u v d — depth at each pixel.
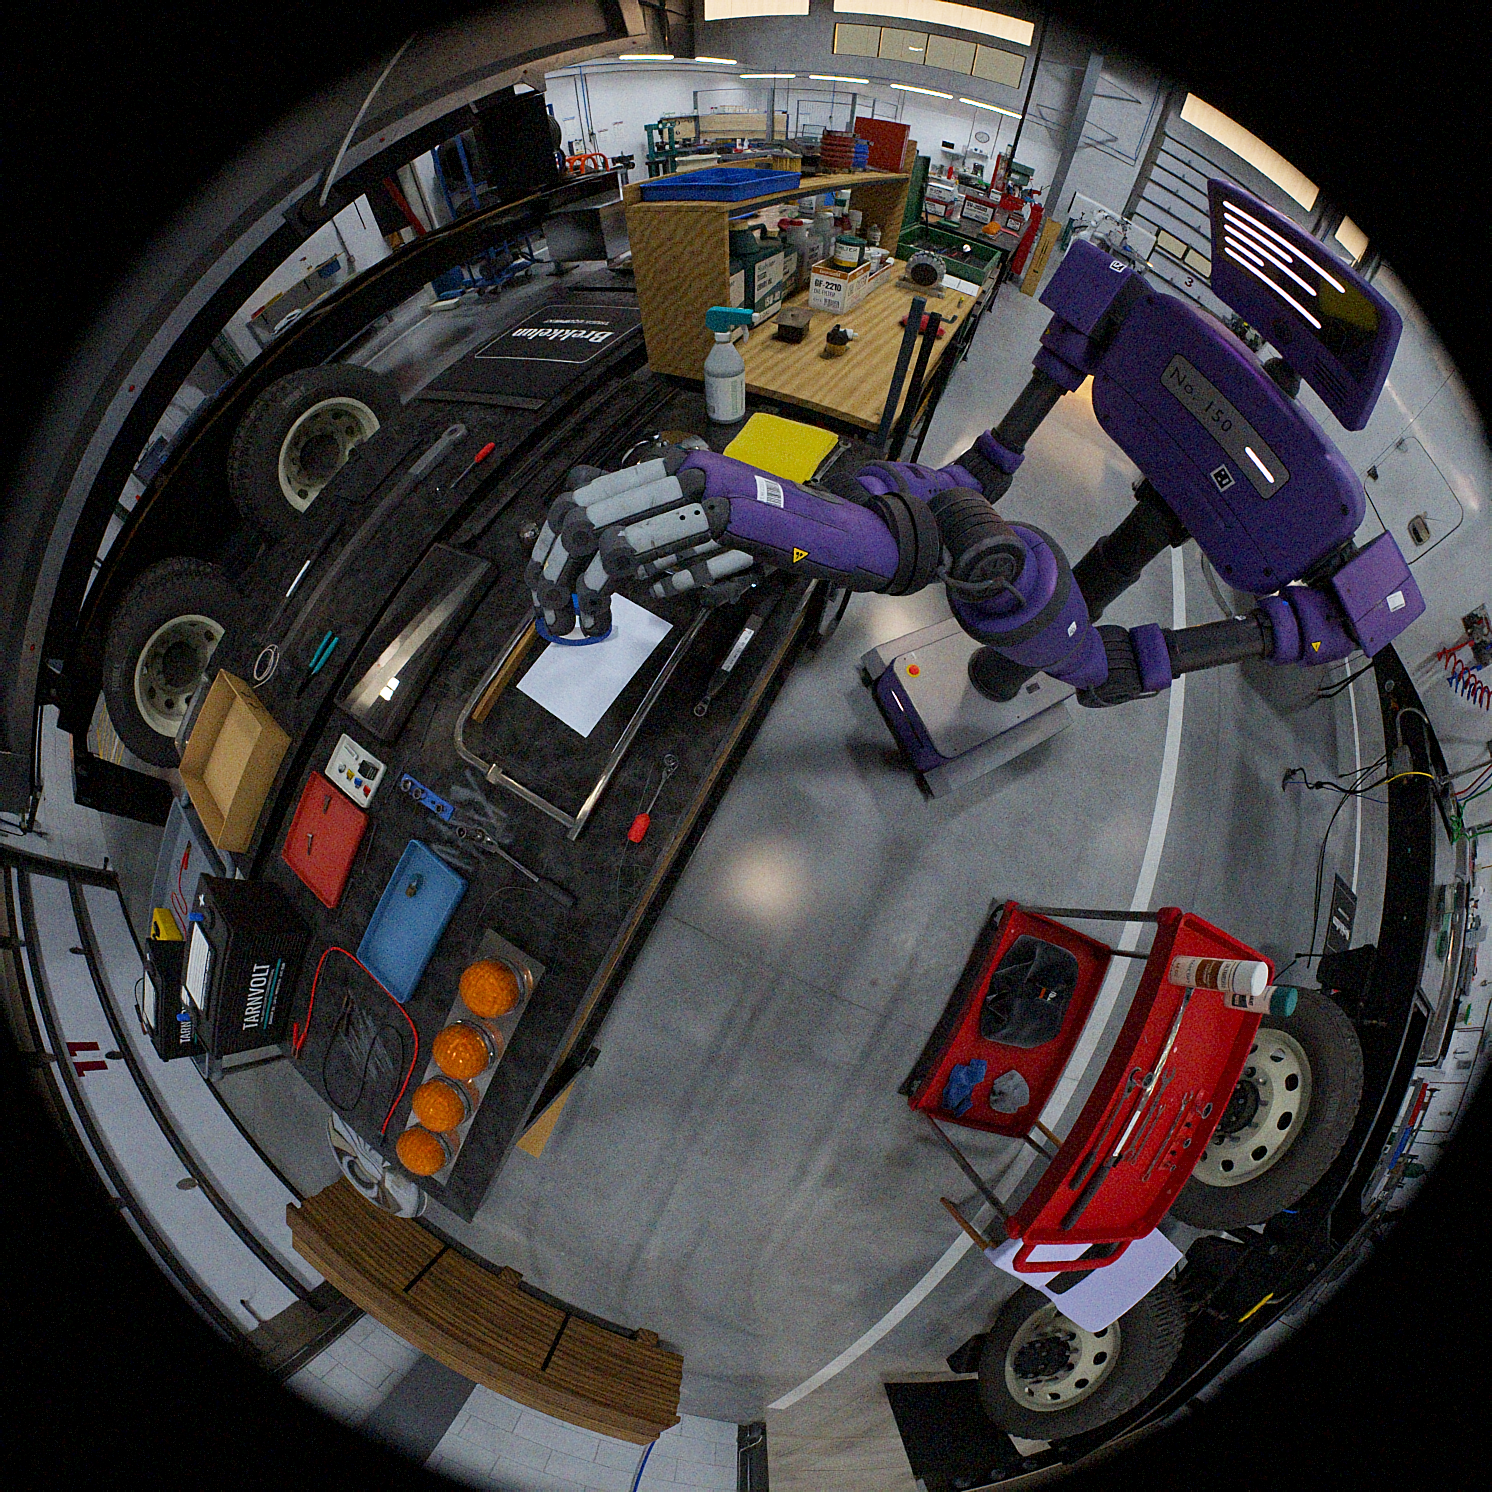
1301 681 1.852
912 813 1.610
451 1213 1.093
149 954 0.430
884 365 1.062
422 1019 0.588
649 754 0.716
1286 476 0.306
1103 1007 1.401
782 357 1.057
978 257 1.569
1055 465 2.151
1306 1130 0.422
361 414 1.527
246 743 0.702
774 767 1.647
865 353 1.080
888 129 0.679
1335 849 1.535
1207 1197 0.614
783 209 1.623
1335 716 1.799
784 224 1.408
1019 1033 1.191
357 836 0.647
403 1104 0.537
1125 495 2.134
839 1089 1.349
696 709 0.725
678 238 0.641
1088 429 2.309
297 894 0.628
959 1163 0.817
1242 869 1.533
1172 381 0.403
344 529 0.863
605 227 1.881
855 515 0.316
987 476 0.858
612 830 0.685
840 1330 0.968
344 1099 0.522
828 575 0.313
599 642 0.766
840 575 0.318
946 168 4.252
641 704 0.694
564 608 0.313
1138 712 1.735
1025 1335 0.688
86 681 0.691
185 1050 0.441
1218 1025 0.631
